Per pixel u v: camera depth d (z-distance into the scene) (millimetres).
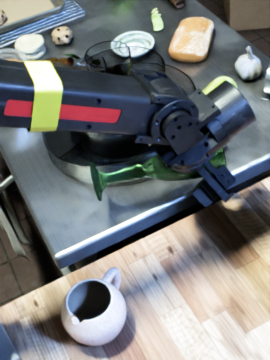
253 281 781
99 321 677
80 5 1386
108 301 761
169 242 844
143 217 901
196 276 797
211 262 811
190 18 1206
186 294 779
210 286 783
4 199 1209
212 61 1161
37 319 780
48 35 1307
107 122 548
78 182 966
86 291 754
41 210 932
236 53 1171
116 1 1379
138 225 906
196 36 1157
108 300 760
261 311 747
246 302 759
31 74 493
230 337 727
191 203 936
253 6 2692
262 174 2119
